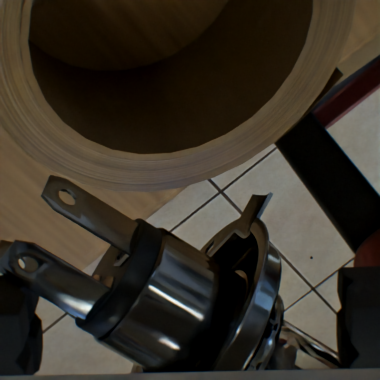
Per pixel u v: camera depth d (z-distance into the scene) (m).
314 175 0.462
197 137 0.273
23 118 0.247
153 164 0.269
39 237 0.332
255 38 0.284
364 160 1.502
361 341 0.156
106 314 0.157
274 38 0.275
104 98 0.286
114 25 0.294
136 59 0.304
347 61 0.931
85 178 0.264
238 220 0.178
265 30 0.280
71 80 0.286
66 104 0.267
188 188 1.420
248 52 0.284
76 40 0.293
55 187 0.157
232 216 1.480
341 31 0.263
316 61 0.266
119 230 0.159
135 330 0.157
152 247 0.159
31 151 0.253
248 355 0.152
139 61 0.304
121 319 0.157
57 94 0.267
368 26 0.325
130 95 0.292
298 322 1.671
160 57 0.306
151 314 0.156
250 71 0.280
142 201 0.337
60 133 0.253
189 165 0.273
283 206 1.502
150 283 0.156
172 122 0.280
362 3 0.319
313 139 0.476
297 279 1.608
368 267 0.167
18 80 0.240
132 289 0.156
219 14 0.304
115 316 0.157
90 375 0.123
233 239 0.178
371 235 0.416
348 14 0.261
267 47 0.278
